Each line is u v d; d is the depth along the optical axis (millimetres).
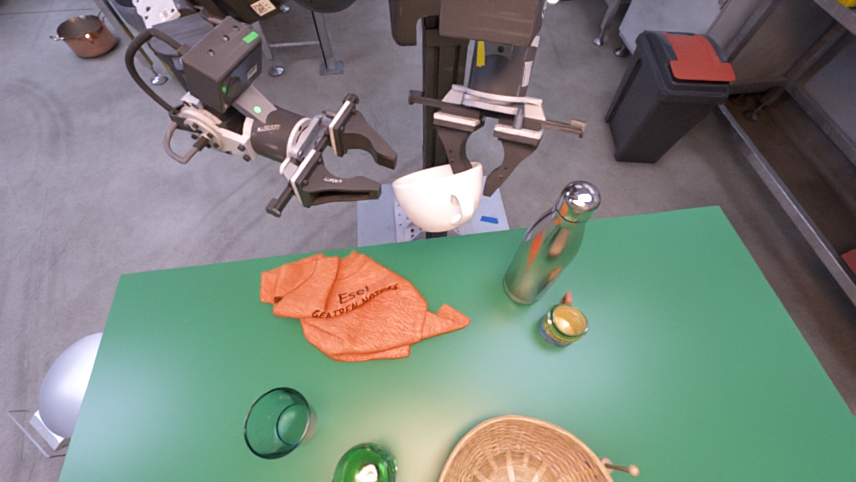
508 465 540
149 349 619
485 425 496
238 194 1673
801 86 1830
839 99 1682
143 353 616
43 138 1829
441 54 512
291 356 616
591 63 2174
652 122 1539
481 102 327
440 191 337
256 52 325
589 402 586
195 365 607
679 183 1734
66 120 1893
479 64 313
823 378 608
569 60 2186
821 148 1768
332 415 573
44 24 2306
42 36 2244
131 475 531
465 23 243
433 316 642
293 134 356
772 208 1668
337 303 640
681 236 741
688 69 1364
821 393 597
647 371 611
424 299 653
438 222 358
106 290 1437
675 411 581
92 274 1470
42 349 1323
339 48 2218
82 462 538
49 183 1692
